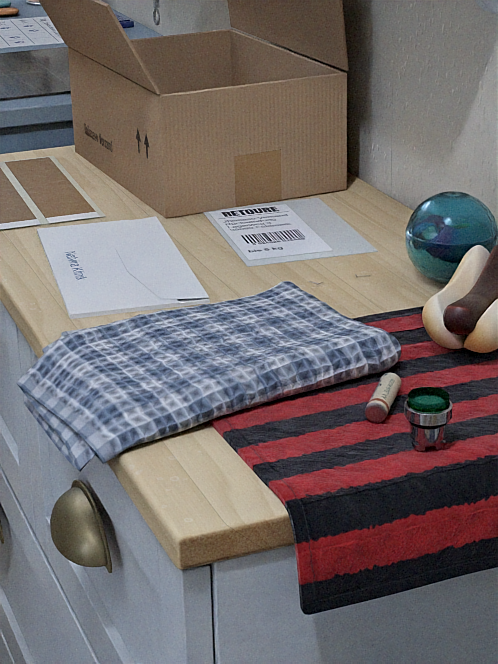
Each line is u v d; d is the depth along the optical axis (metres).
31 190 1.410
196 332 0.994
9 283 1.171
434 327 0.974
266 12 1.476
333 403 0.935
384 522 0.826
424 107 1.285
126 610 0.992
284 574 0.831
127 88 1.353
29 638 1.423
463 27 1.197
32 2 2.204
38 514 1.214
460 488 0.843
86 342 0.992
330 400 0.939
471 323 0.953
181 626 0.827
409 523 0.832
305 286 1.149
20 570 1.407
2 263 1.217
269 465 0.857
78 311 1.099
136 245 1.239
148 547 0.872
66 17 1.407
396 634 0.879
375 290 1.137
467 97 1.210
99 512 1.023
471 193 1.230
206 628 0.829
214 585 0.818
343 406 0.930
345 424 0.905
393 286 1.144
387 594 0.835
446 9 1.219
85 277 1.169
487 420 0.906
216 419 0.917
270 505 0.820
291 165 1.356
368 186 1.402
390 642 0.880
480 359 0.993
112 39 1.290
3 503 1.389
